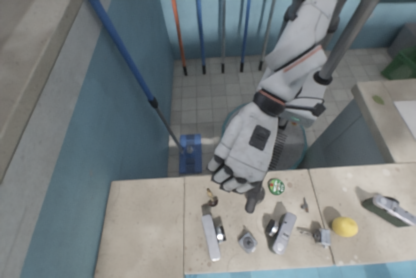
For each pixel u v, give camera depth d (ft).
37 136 1.379
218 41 6.678
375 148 2.663
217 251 1.728
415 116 2.549
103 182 2.180
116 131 2.552
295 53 1.013
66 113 1.673
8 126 1.173
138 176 3.217
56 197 1.515
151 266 1.897
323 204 2.096
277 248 1.728
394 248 1.881
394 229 1.957
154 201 2.183
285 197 2.148
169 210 2.133
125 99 2.880
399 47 6.521
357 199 2.104
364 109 2.717
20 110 1.254
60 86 1.621
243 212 2.094
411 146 2.356
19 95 1.261
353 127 3.060
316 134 5.627
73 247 1.661
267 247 1.934
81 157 1.835
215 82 6.676
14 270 1.156
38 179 1.367
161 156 4.742
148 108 3.942
